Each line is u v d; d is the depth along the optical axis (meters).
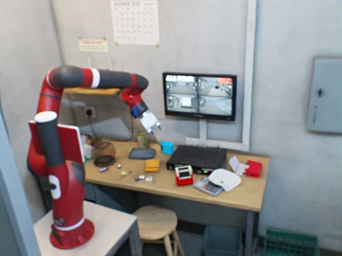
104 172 2.036
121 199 2.403
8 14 1.861
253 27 1.790
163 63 2.079
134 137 2.393
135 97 1.811
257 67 1.895
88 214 1.736
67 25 2.197
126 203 2.487
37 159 1.542
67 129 1.363
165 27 1.979
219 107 1.992
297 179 2.100
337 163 1.970
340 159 1.954
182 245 2.470
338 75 1.688
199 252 2.401
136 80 1.712
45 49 2.156
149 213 2.123
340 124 1.784
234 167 1.948
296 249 2.298
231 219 2.405
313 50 1.761
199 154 2.061
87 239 1.559
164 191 1.828
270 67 1.870
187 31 1.944
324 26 1.698
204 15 1.874
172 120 2.228
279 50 1.817
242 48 1.879
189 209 2.499
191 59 2.006
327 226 2.167
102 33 2.135
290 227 2.265
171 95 2.067
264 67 1.881
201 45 1.950
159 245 2.483
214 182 1.829
